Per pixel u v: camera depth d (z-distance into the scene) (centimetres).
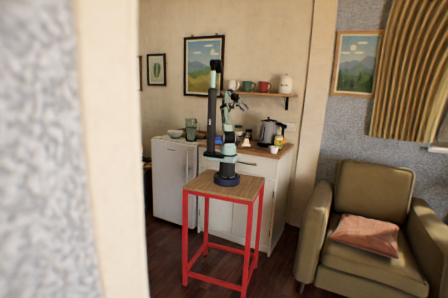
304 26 199.0
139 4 268.5
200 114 261.7
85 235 23.7
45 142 19.1
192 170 213.9
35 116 18.1
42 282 20.6
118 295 27.3
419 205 165.7
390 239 139.6
